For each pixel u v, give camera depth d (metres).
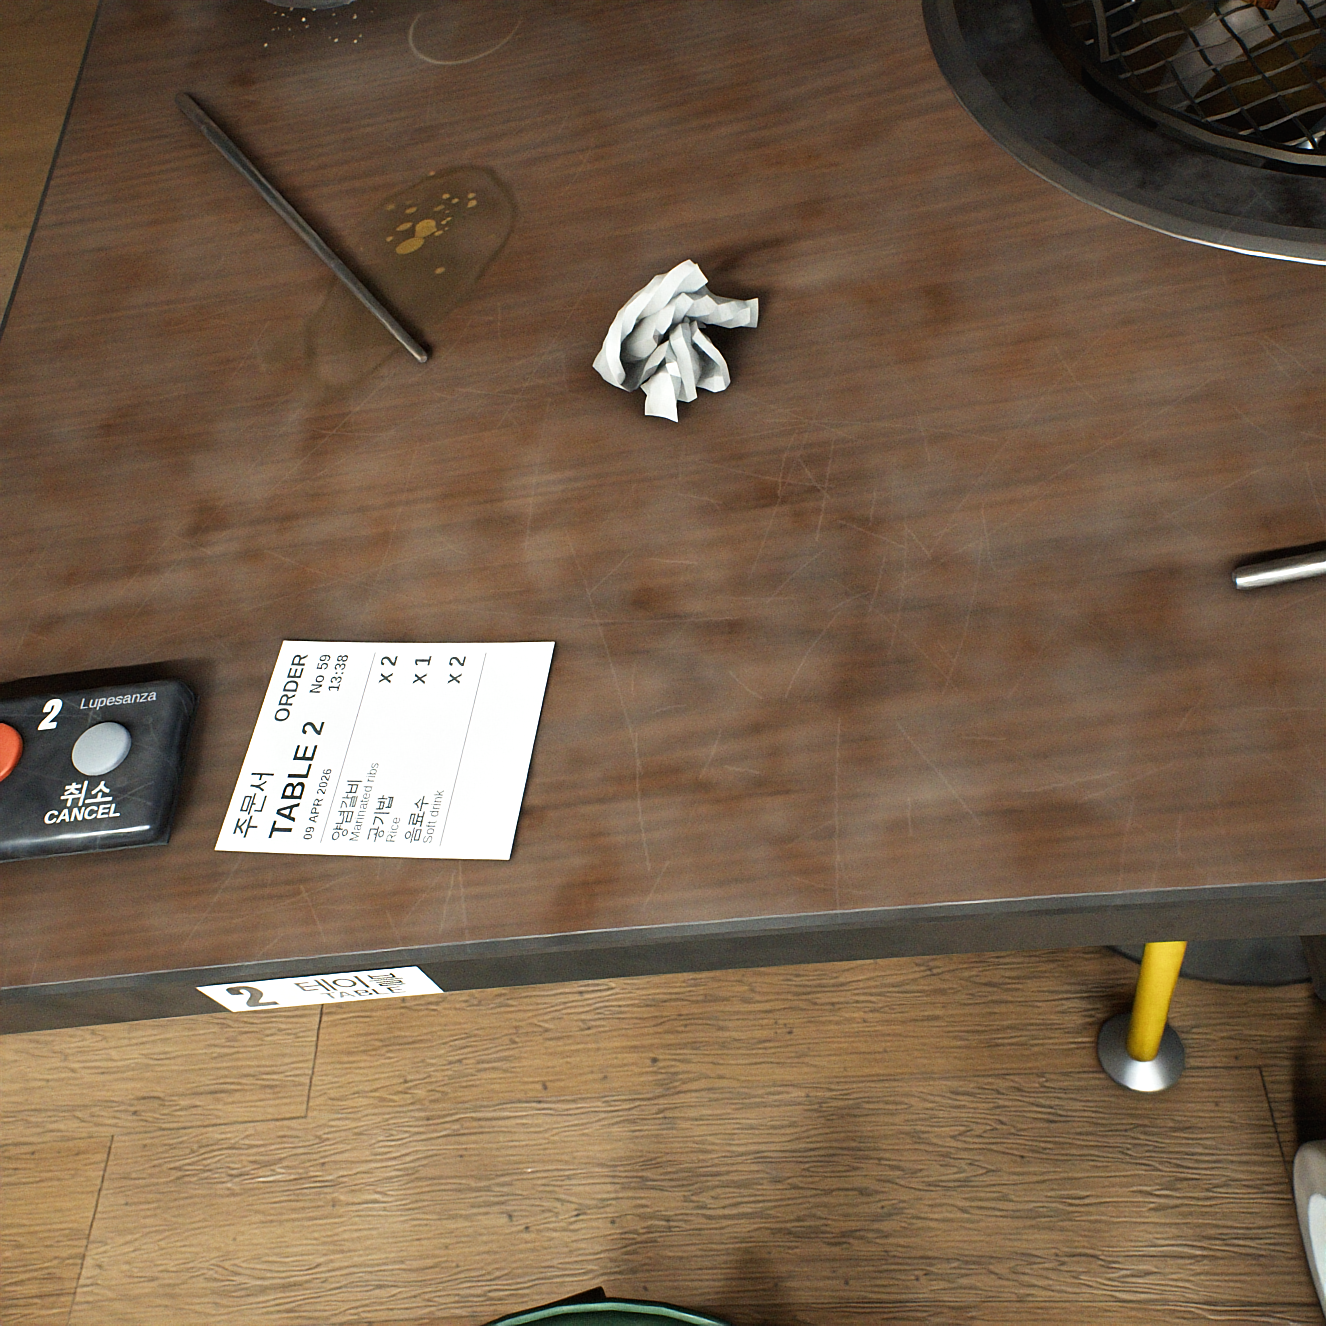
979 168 0.532
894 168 0.542
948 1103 1.055
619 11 0.632
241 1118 1.170
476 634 0.468
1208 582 0.419
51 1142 1.197
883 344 0.497
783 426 0.487
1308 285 0.469
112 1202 1.158
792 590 0.450
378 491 0.513
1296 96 0.670
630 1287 1.037
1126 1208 0.996
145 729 0.458
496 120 0.612
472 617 0.472
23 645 0.509
